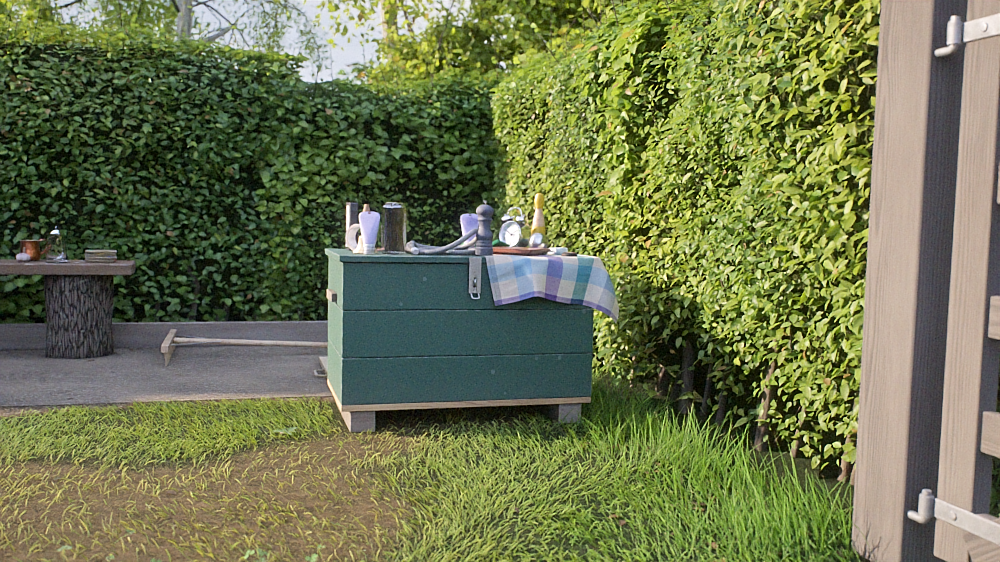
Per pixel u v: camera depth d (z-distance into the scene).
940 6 1.712
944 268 1.762
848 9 2.244
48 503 2.119
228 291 4.897
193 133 4.783
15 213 4.622
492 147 5.057
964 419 1.670
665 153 3.150
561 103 4.044
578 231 3.913
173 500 2.163
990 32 1.607
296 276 4.918
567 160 4.456
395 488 2.298
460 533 1.986
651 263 3.290
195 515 2.061
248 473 2.397
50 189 4.488
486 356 2.955
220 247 4.939
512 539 1.957
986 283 1.624
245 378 3.709
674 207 3.411
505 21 7.426
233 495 2.211
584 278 3.008
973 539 1.647
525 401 3.004
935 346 1.771
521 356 2.987
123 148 4.596
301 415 3.085
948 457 1.707
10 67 4.616
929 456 1.788
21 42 4.548
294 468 2.453
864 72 2.212
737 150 2.862
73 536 1.913
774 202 2.416
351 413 2.858
